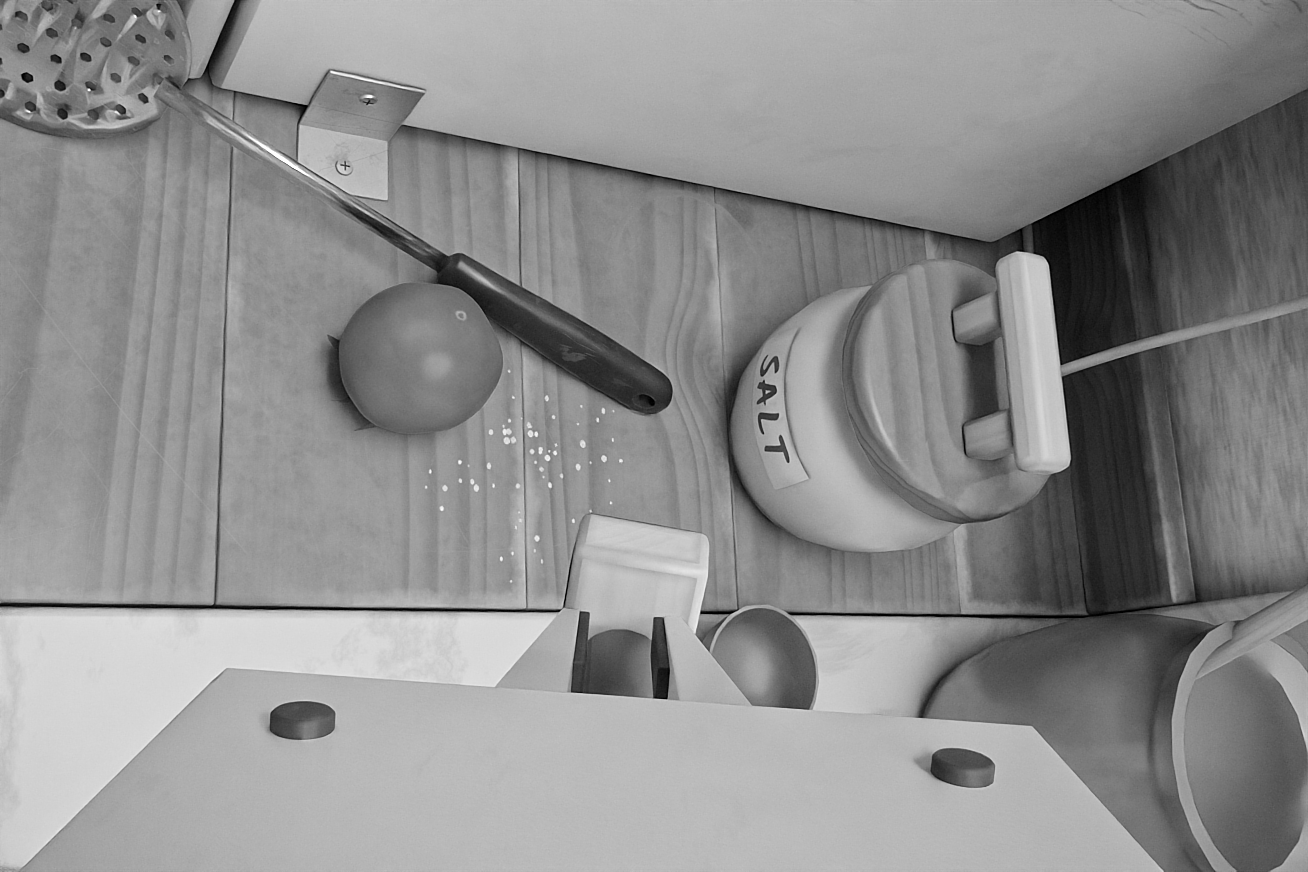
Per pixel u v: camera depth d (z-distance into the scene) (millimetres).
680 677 195
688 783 117
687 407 619
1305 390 638
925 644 658
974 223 697
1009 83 547
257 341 523
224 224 527
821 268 681
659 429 608
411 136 579
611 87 536
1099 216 733
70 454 479
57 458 476
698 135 582
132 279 504
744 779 119
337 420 532
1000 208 679
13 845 442
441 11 475
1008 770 127
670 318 626
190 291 514
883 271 702
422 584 534
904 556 665
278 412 521
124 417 491
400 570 531
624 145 588
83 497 477
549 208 606
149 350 501
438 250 537
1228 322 608
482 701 134
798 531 597
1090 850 110
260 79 517
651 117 563
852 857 104
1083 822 115
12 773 446
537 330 558
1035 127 588
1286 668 557
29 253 487
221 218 527
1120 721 525
